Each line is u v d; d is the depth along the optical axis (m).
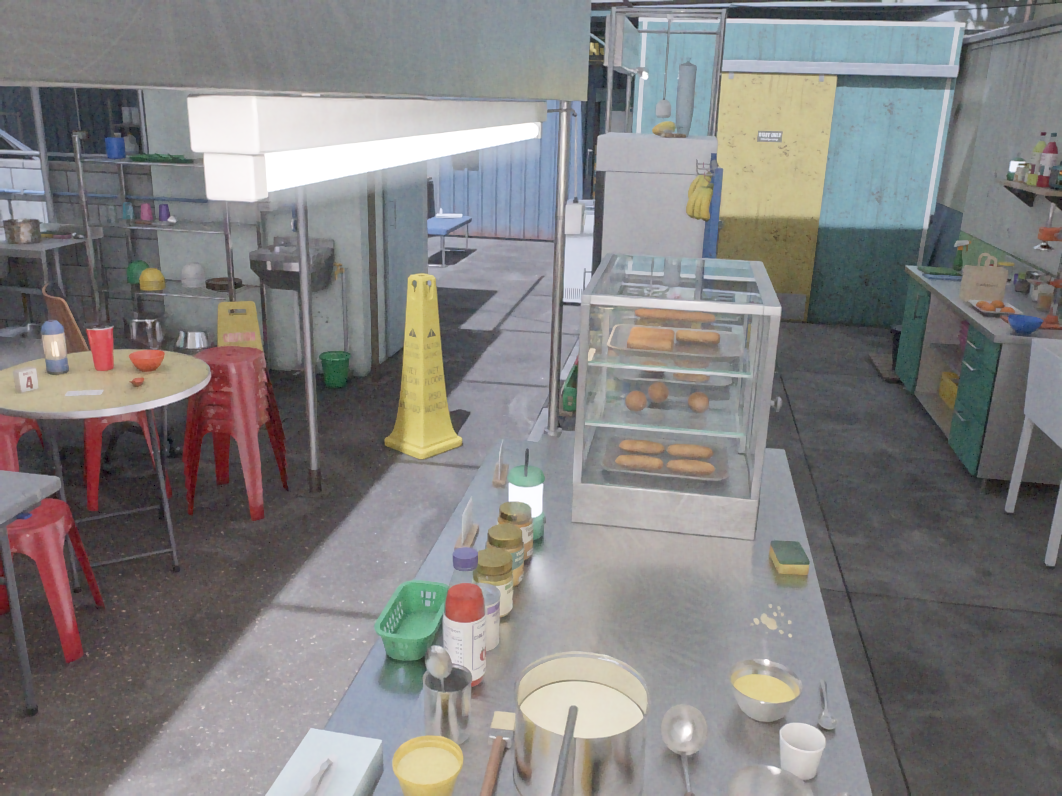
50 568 2.875
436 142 1.071
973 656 3.119
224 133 0.607
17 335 5.663
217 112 0.603
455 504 4.154
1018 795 2.489
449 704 1.339
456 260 10.348
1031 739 2.713
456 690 1.411
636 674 1.311
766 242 7.719
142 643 3.046
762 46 7.313
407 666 1.613
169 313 6.081
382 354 6.298
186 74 0.505
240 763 2.517
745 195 7.633
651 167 4.530
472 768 1.324
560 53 1.844
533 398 5.662
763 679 1.499
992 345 4.254
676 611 1.750
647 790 1.292
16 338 5.630
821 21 7.187
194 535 3.792
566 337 7.142
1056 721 2.798
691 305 1.909
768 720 1.433
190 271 5.712
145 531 3.813
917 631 3.258
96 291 5.616
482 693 1.491
